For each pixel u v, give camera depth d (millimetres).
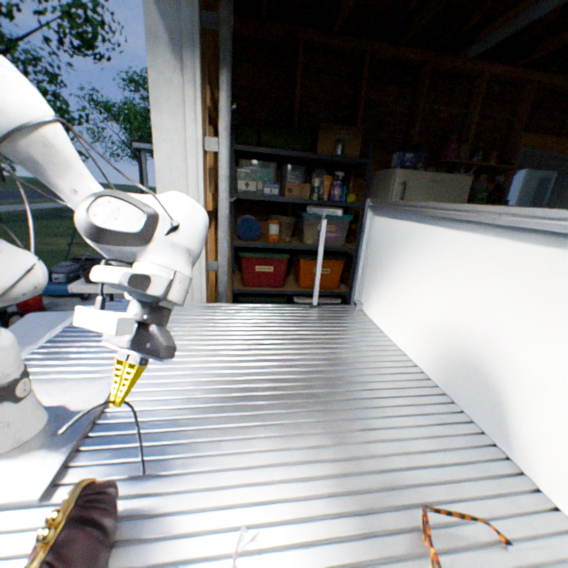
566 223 522
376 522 500
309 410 753
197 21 1074
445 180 2258
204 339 1061
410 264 1061
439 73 2743
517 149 2976
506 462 642
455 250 836
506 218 632
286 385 850
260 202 2891
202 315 1261
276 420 708
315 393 817
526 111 2856
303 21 2508
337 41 2413
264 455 611
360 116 2637
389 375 931
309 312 1388
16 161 435
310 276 2589
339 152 2243
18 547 428
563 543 491
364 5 2382
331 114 2719
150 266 407
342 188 2648
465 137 2899
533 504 554
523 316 629
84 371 831
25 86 409
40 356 886
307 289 2614
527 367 618
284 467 588
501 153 3105
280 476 568
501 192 2907
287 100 2624
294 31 2344
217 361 932
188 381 833
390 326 1195
